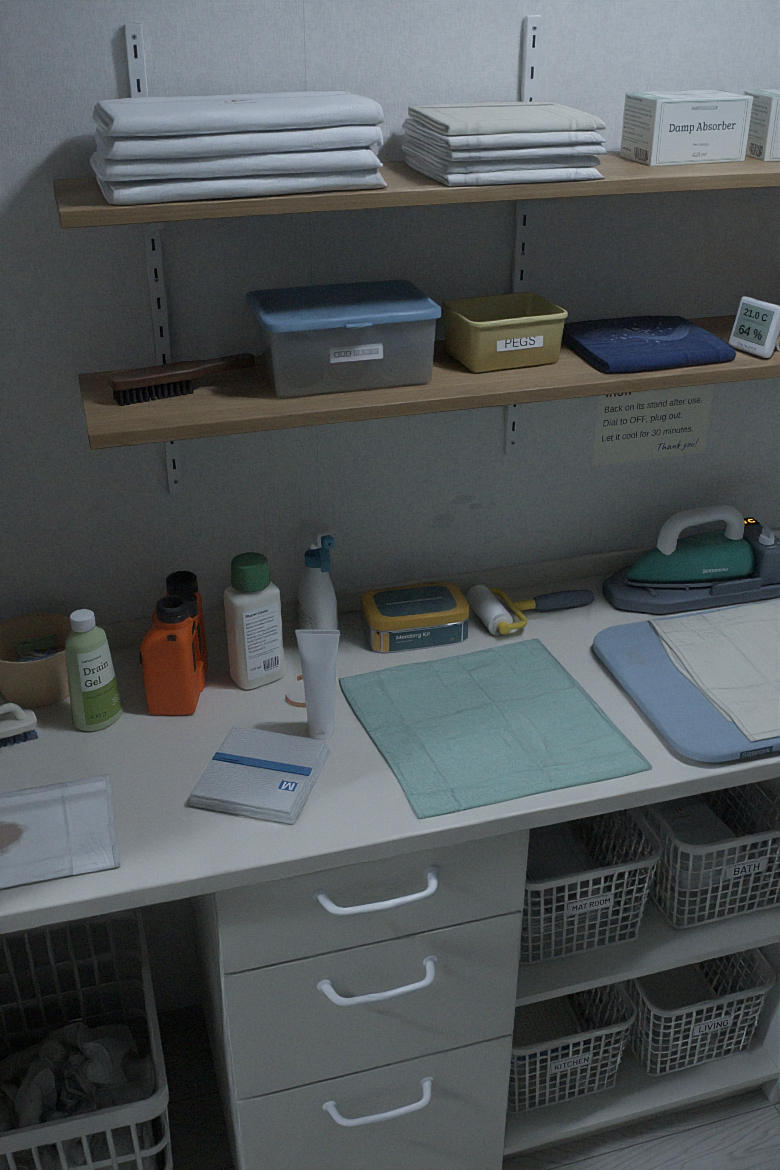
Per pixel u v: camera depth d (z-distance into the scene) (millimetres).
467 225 1679
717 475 2019
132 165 1309
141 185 1329
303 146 1352
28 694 1668
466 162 1419
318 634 1558
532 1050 1854
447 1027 1681
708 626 1824
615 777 1547
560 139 1426
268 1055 1601
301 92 1477
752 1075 2023
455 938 1594
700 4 1620
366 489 1838
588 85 1631
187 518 1775
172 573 1685
